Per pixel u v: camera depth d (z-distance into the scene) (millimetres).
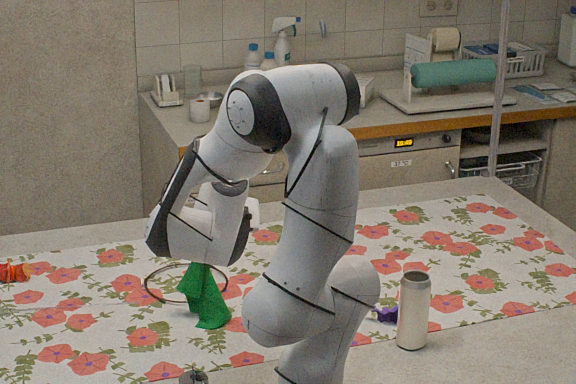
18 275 2246
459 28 3503
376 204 2736
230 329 2076
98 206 3289
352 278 1521
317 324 1478
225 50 3225
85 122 3159
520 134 3232
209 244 1691
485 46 3446
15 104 3054
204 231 1690
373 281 1547
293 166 1405
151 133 3025
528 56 3353
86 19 3030
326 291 1484
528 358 1981
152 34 3117
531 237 2517
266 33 3253
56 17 2994
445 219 2635
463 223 2608
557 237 2540
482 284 2281
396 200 2765
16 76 3021
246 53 3255
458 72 2998
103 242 2481
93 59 3088
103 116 3173
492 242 2491
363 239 2509
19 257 2384
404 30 3428
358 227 2581
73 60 3066
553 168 3174
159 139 2911
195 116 2856
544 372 1930
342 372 1566
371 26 3378
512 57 3085
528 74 3387
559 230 2582
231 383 1889
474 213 2676
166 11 3104
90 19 3035
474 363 1964
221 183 1697
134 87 3173
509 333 2076
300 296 1442
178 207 1648
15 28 2962
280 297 1441
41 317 2104
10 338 2022
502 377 1914
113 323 2092
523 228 2585
